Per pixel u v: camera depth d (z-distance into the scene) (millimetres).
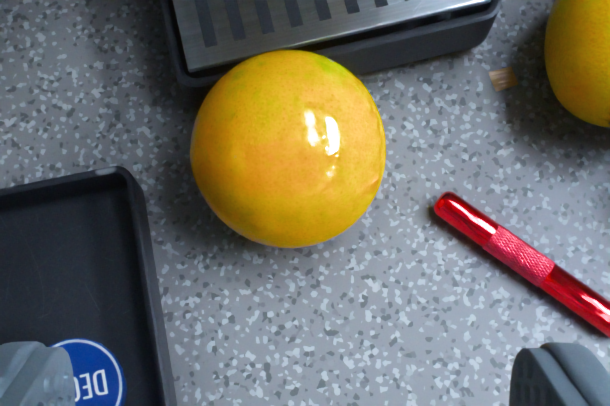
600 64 291
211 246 328
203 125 278
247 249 328
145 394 308
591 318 307
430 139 339
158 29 357
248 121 264
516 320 317
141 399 308
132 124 345
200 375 314
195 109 346
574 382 107
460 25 317
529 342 314
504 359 312
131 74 351
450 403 308
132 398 308
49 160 341
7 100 350
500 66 348
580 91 301
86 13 361
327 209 271
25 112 348
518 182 333
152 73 351
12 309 319
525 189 332
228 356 316
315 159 262
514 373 124
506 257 314
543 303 318
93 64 353
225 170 269
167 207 334
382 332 317
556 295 310
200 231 330
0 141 344
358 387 311
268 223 274
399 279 322
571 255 323
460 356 313
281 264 326
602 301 306
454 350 314
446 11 315
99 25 359
